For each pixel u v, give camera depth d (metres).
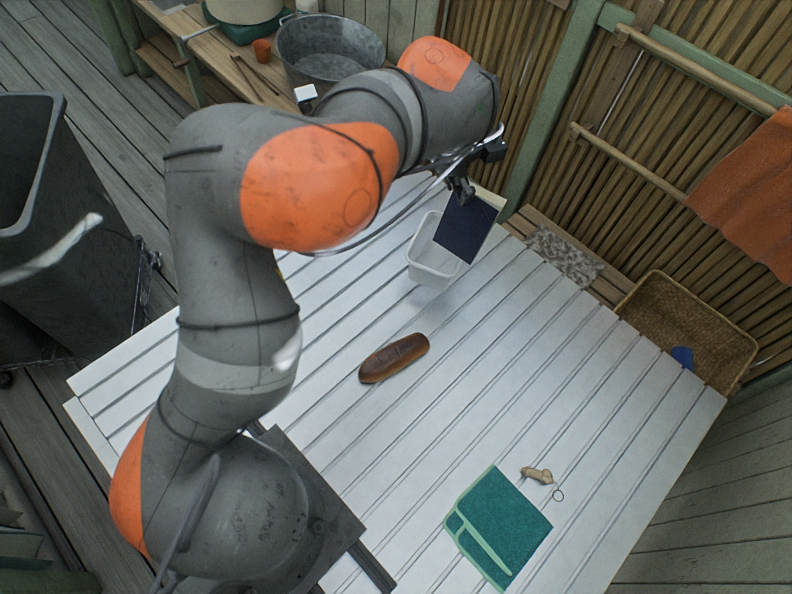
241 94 1.804
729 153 1.269
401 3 1.724
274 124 0.446
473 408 1.128
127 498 0.565
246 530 0.558
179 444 0.535
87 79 2.679
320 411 1.100
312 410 1.101
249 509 0.564
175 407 0.527
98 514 1.599
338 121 0.485
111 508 0.596
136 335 1.163
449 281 1.244
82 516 1.593
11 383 1.788
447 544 0.979
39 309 1.409
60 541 1.553
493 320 1.251
